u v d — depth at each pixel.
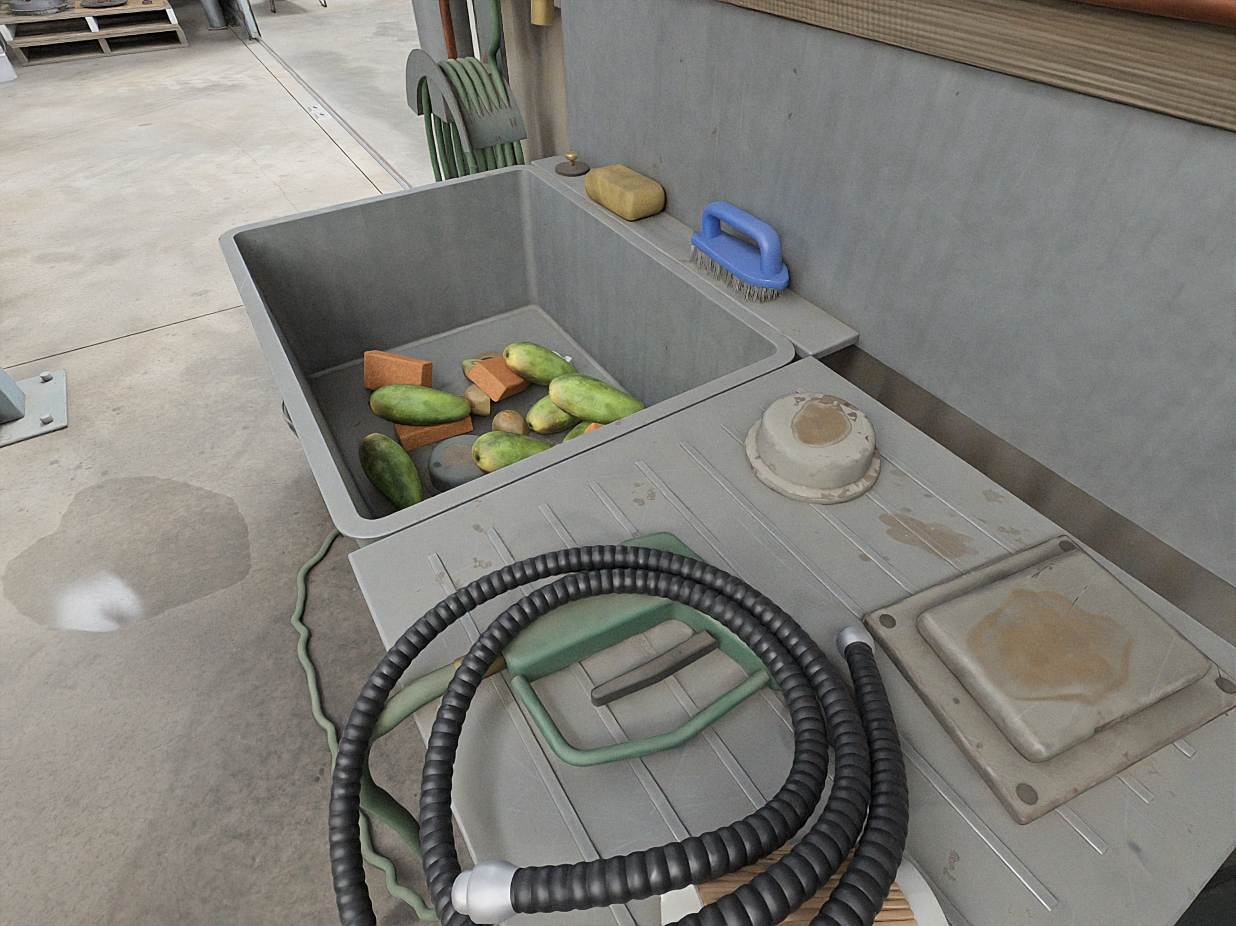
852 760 0.314
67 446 1.864
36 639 1.419
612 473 0.578
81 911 1.062
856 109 0.634
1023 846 0.366
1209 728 0.413
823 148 0.685
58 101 4.245
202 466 1.805
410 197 1.030
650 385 0.997
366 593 0.488
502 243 1.161
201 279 2.557
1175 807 0.380
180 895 1.077
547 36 1.276
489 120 1.234
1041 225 0.531
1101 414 0.549
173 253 2.715
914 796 0.385
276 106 4.163
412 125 3.887
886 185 0.639
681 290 0.841
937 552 0.511
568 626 0.428
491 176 1.082
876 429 0.620
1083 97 0.473
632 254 0.911
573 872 0.268
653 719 0.418
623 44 0.905
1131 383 0.519
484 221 1.119
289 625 1.443
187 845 1.130
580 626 0.428
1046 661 0.409
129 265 2.641
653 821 0.375
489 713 0.421
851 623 0.468
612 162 1.046
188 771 1.219
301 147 3.623
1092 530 0.727
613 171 0.975
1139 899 0.347
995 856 0.362
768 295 0.779
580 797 0.384
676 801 0.383
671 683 0.434
